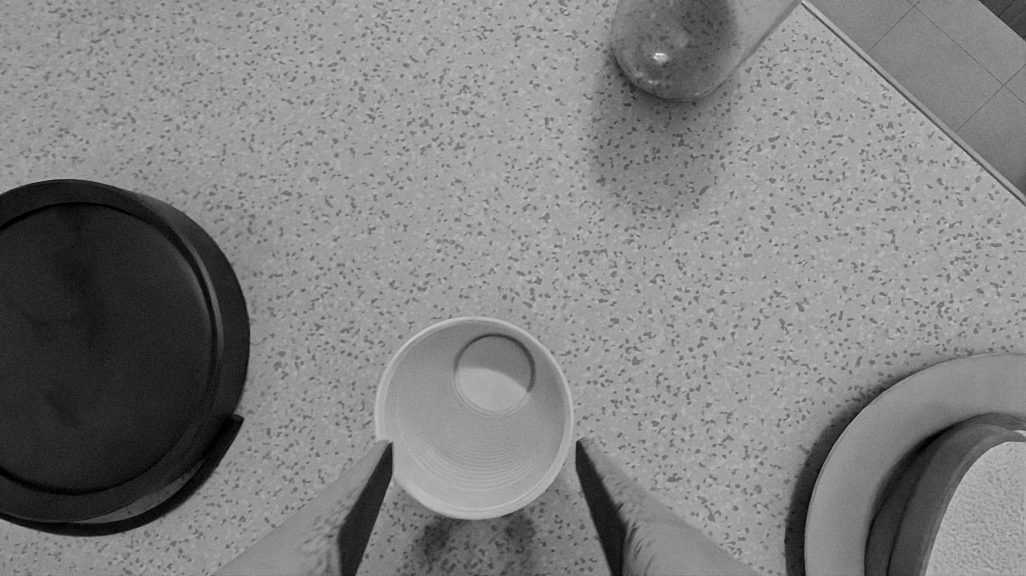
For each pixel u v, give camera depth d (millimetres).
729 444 223
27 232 232
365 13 242
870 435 206
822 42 227
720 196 227
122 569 239
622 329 228
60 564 241
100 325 228
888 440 206
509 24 237
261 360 239
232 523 237
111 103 248
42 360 229
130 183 246
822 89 226
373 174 238
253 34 245
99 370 227
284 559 74
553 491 227
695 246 227
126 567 239
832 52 227
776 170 226
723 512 222
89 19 251
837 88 226
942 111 1095
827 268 223
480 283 233
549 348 230
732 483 222
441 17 239
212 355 222
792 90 227
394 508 232
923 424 206
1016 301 218
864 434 206
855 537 206
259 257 241
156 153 246
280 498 236
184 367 224
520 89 235
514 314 232
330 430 235
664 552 77
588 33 234
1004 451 184
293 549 77
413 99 239
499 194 234
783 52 228
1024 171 1080
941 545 185
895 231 222
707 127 229
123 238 229
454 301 234
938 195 221
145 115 247
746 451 223
